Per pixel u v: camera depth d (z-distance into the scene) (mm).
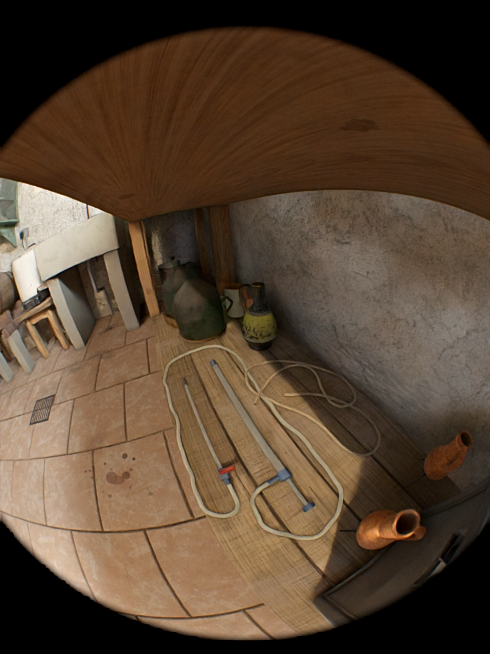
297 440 422
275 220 693
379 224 343
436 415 302
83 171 80
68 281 928
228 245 1046
